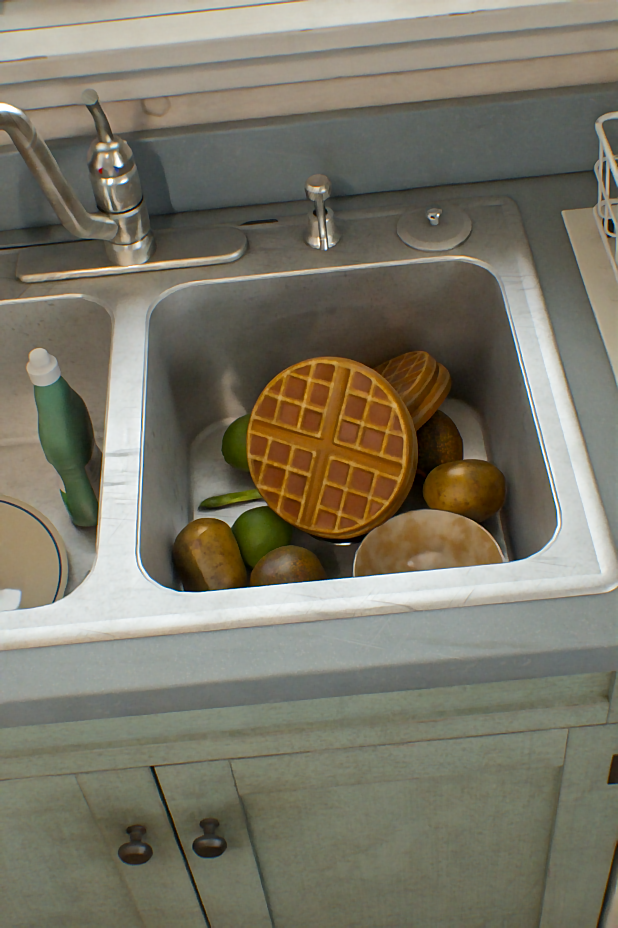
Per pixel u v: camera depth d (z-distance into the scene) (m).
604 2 1.186
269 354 1.374
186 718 1.093
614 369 1.162
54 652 1.005
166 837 1.244
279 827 1.260
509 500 1.282
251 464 1.253
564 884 1.387
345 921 1.449
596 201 1.343
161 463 1.231
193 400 1.395
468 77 1.306
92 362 1.365
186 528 1.216
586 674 1.078
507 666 0.981
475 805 1.249
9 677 0.993
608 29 1.258
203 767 1.143
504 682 1.080
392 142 1.335
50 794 1.164
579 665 0.987
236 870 1.310
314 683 0.983
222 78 1.273
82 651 1.004
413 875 1.365
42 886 1.330
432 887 1.392
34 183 1.346
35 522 1.330
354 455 1.213
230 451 1.346
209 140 1.320
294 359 1.381
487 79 1.309
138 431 1.162
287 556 1.195
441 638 0.985
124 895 1.359
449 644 0.980
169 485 1.258
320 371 1.218
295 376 1.227
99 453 1.331
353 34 1.195
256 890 1.351
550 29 1.254
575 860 1.342
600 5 1.187
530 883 1.400
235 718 1.098
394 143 1.336
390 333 1.363
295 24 1.198
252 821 1.247
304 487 1.233
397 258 1.301
